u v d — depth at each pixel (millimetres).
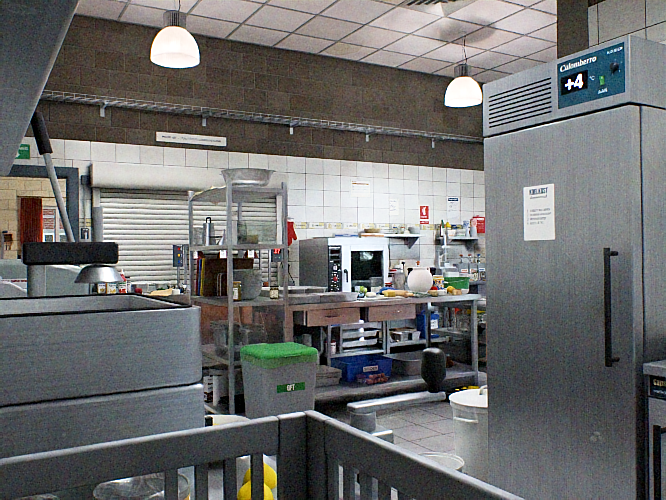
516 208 2513
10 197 12294
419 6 6270
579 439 2260
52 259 1190
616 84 2114
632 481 2077
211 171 6876
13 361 710
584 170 2231
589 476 2223
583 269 2239
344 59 8007
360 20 6698
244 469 1074
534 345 2439
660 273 2141
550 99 2358
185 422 810
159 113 6825
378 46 7545
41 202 12467
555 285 2348
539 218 2410
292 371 4012
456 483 408
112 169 6349
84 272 1227
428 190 8673
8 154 387
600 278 2178
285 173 7572
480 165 9176
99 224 1252
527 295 2467
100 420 757
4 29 176
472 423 3095
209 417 894
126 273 6581
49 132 6265
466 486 400
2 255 8350
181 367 808
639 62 2095
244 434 549
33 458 462
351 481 528
